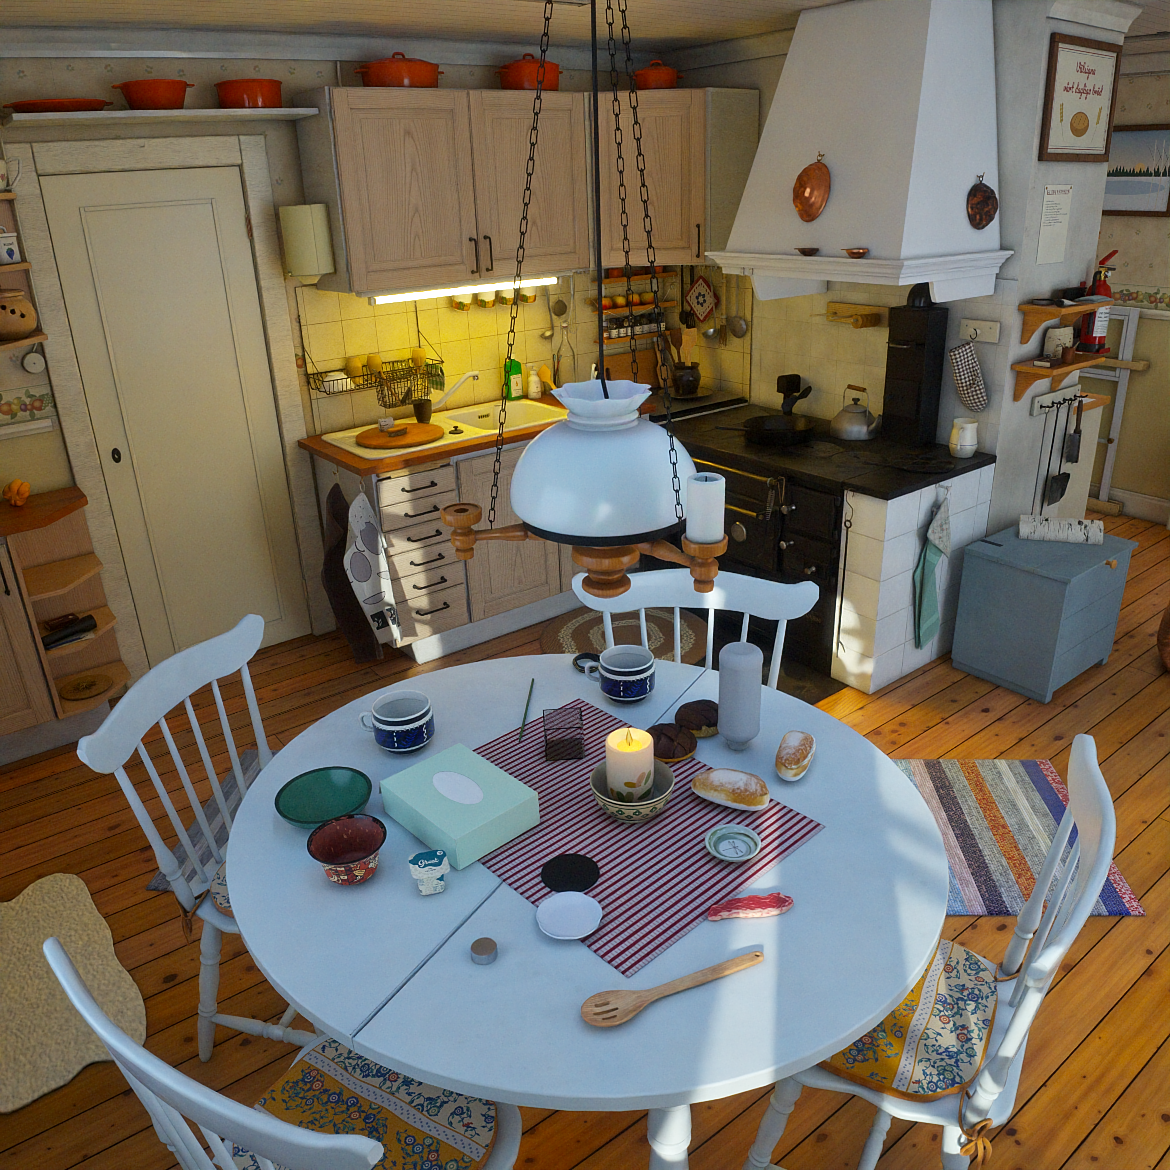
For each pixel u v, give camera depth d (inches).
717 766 72.97
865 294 152.69
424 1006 52.17
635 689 80.72
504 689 85.56
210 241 136.21
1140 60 178.14
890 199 120.41
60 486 133.43
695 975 52.94
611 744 65.80
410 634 149.13
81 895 103.81
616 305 181.07
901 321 142.89
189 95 128.37
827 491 135.50
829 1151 73.11
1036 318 133.93
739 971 53.69
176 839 113.52
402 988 53.44
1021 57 122.37
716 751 74.90
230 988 91.29
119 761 70.36
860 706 136.49
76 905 102.24
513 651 157.25
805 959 54.28
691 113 152.92
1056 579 127.33
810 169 127.16
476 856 63.49
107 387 133.55
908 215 118.99
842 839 64.18
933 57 117.40
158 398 138.36
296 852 65.11
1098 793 57.21
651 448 53.56
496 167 146.16
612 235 161.35
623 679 80.26
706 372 187.30
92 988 90.90
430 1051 49.31
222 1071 82.18
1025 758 122.34
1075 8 120.20
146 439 139.04
